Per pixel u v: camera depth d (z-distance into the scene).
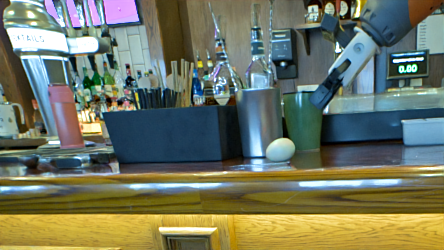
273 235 0.783
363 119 0.986
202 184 0.666
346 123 0.997
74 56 1.410
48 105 1.304
